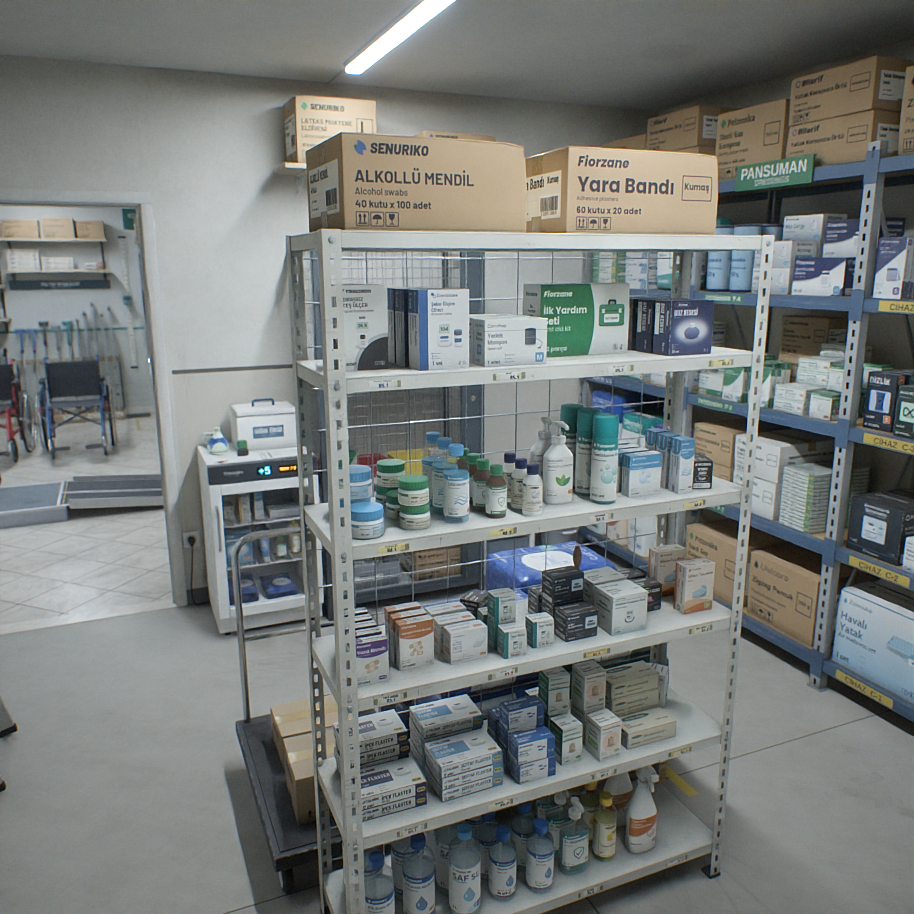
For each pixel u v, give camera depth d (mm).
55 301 9114
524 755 1968
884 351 3442
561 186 1706
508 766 2037
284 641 3769
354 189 1503
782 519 3447
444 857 2060
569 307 1870
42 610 4125
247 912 2184
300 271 1798
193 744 2957
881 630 3045
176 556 4097
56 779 2758
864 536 3080
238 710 3183
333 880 2137
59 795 2674
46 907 2205
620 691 2182
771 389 3459
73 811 2595
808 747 2920
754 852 2399
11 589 4398
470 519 1803
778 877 2300
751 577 3686
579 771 2029
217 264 3887
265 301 4014
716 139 3632
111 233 9191
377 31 3070
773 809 2588
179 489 4044
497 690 2267
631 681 2190
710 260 3704
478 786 1950
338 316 1520
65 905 2212
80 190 3580
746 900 2217
